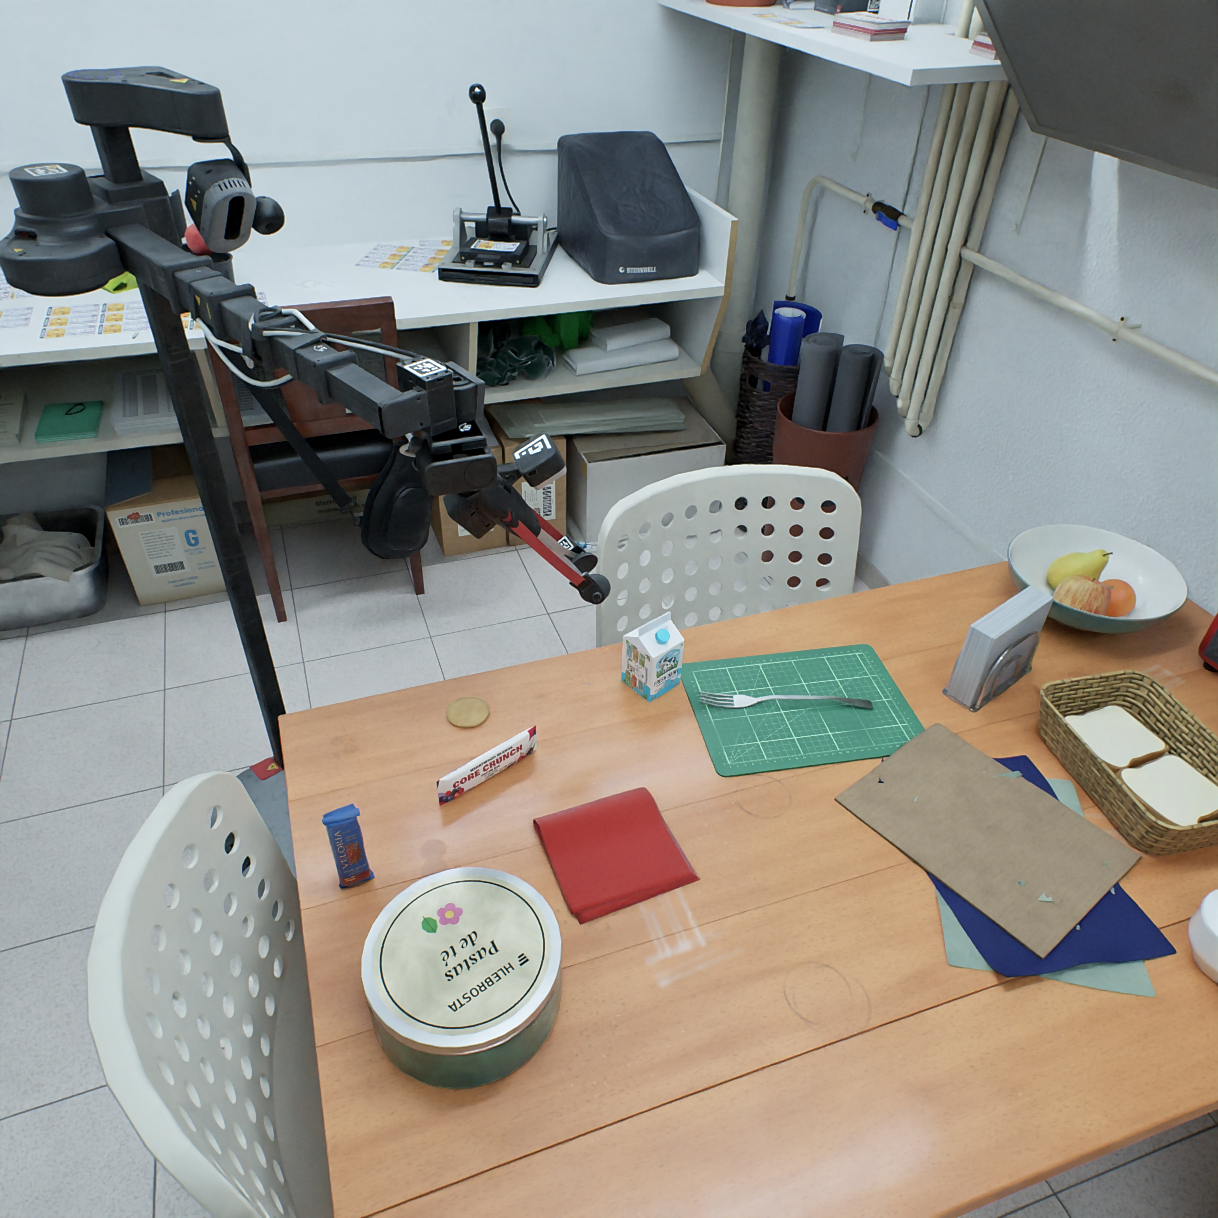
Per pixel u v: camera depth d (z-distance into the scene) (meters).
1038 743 1.265
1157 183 1.693
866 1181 0.839
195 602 2.645
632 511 1.500
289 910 1.225
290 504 2.930
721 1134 0.865
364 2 2.288
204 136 1.178
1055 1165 0.856
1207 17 1.145
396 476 2.353
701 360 2.633
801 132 2.689
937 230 2.205
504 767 1.193
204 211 1.224
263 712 1.876
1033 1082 0.912
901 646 1.416
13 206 2.296
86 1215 1.467
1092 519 1.963
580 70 2.534
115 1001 0.831
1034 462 2.083
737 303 2.968
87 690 2.359
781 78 2.727
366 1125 0.864
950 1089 0.903
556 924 0.938
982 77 1.694
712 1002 0.963
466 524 1.040
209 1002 1.003
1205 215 1.621
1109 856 1.115
